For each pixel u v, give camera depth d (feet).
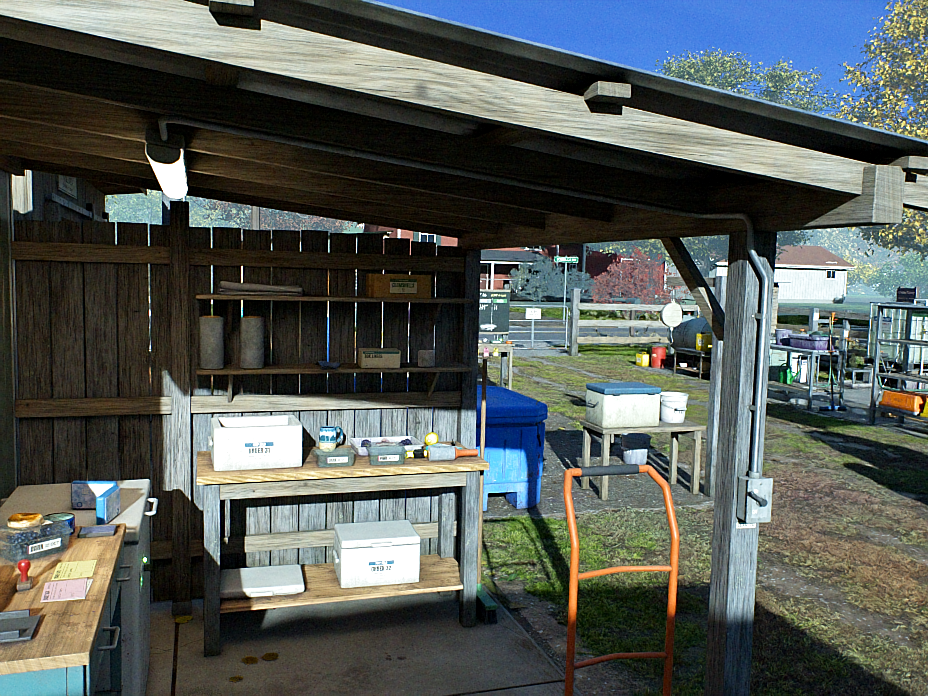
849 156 6.434
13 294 12.981
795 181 5.901
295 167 8.595
